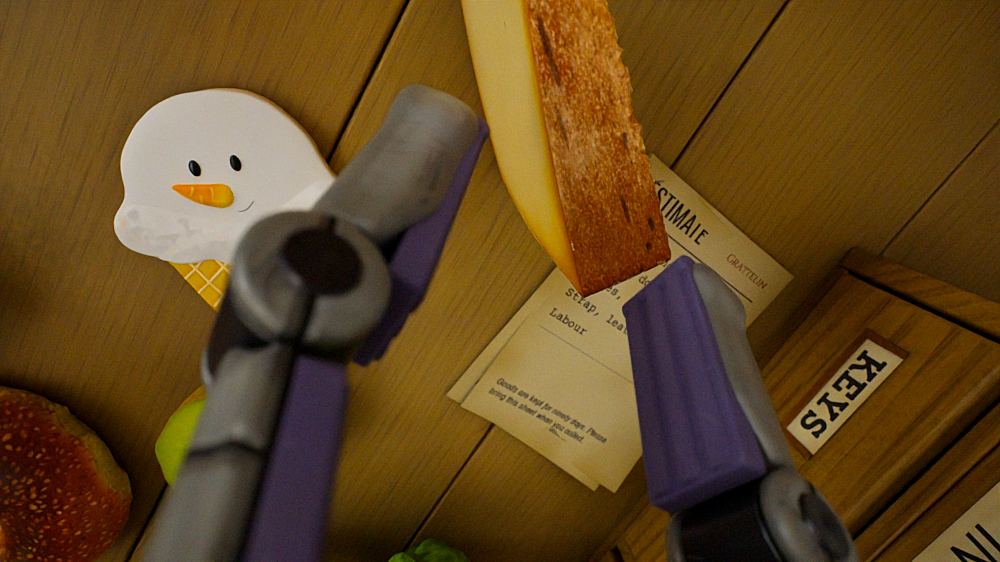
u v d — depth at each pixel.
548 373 0.240
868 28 0.202
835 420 0.205
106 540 0.214
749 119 0.209
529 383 0.241
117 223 0.178
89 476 0.202
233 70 0.174
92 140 0.175
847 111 0.214
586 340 0.236
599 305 0.230
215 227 0.183
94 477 0.204
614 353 0.242
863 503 0.185
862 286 0.221
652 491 0.061
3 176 0.176
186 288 0.200
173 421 0.179
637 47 0.191
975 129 0.227
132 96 0.172
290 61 0.175
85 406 0.212
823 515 0.050
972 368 0.175
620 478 0.264
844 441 0.199
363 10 0.173
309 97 0.181
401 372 0.230
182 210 0.179
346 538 0.263
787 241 0.235
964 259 0.255
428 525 0.268
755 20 0.194
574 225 0.094
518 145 0.125
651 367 0.072
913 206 0.238
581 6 0.079
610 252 0.098
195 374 0.215
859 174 0.227
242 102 0.169
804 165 0.221
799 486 0.052
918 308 0.199
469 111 0.065
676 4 0.187
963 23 0.208
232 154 0.175
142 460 0.226
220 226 0.183
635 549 0.264
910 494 0.178
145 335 0.205
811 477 0.203
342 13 0.172
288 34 0.172
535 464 0.263
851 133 0.219
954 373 0.178
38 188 0.179
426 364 0.230
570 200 0.092
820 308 0.234
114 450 0.222
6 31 0.161
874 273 0.225
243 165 0.177
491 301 0.223
